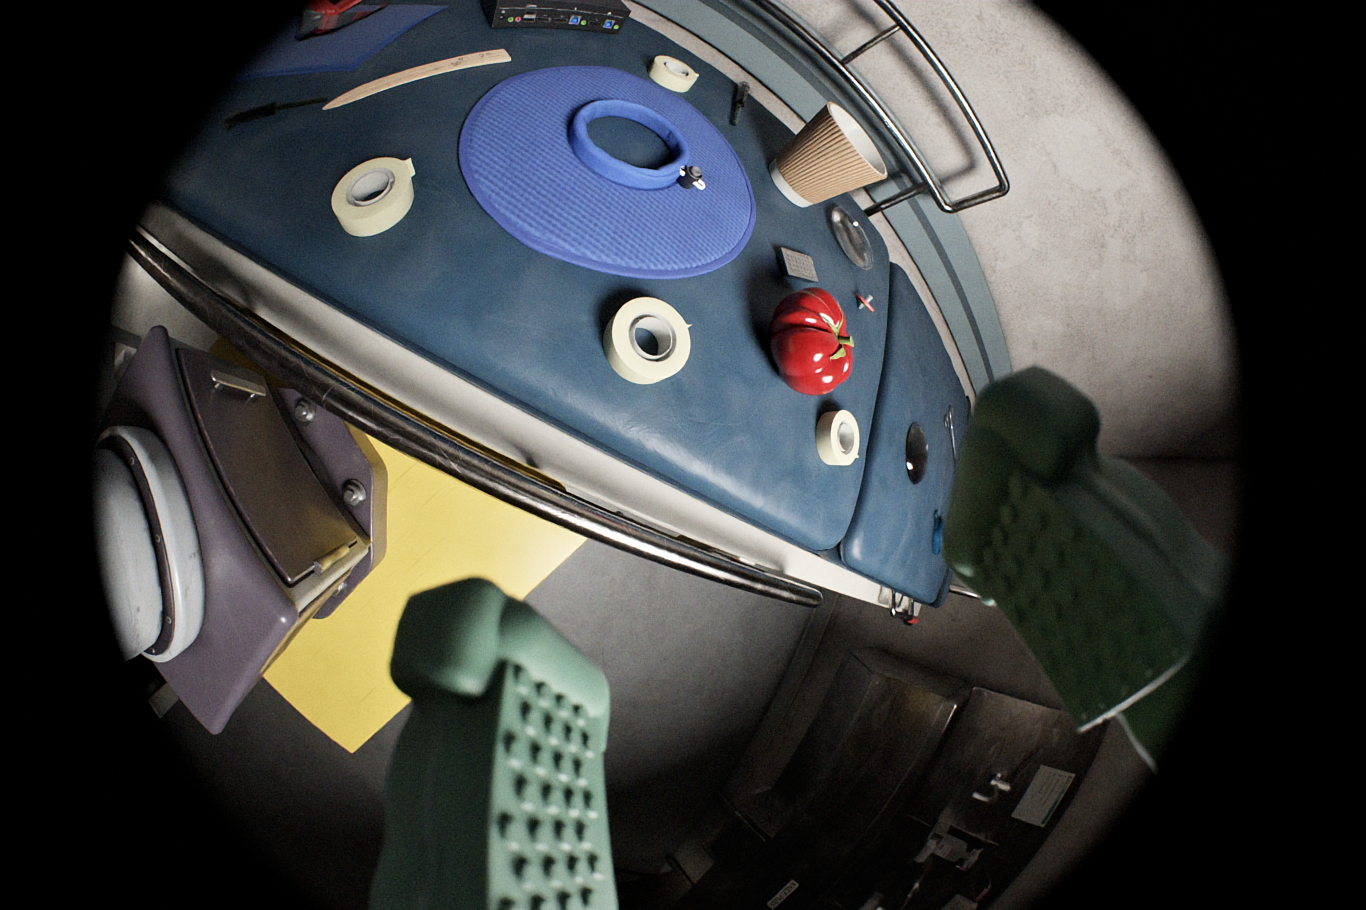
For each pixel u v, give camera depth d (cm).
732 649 126.7
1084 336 38.1
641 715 106.1
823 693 124.1
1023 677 58.5
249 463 9.7
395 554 26.5
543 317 18.8
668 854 112.2
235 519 7.1
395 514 26.7
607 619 100.8
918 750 49.5
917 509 45.6
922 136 30.7
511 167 16.1
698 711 119.0
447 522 29.5
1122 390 36.4
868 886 41.8
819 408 31.3
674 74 21.0
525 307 18.2
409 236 14.0
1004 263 42.1
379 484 23.9
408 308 14.8
